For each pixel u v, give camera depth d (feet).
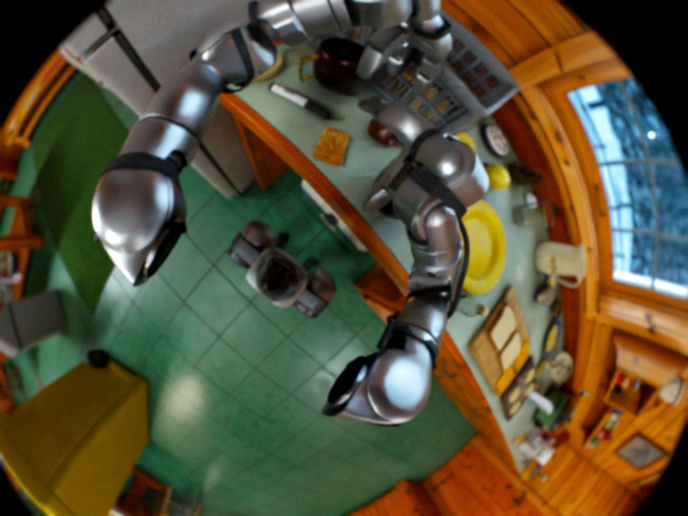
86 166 2.160
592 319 1.444
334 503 5.923
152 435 3.927
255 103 0.878
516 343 1.582
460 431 6.423
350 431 5.108
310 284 1.855
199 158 1.662
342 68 0.684
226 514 5.132
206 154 1.775
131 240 0.318
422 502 5.259
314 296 1.793
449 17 0.419
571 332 1.967
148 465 4.036
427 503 5.367
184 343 3.790
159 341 3.643
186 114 0.309
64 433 0.962
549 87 0.533
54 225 2.088
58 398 1.308
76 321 2.872
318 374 4.550
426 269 0.775
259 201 3.626
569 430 2.935
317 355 4.456
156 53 0.316
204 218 3.449
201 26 0.332
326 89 0.911
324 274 2.015
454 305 0.856
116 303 3.222
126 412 2.690
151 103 0.244
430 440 6.048
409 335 0.689
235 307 3.910
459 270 0.780
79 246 2.610
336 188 1.099
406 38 0.340
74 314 2.826
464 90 0.581
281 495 5.274
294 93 0.867
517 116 0.971
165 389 3.840
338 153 1.040
